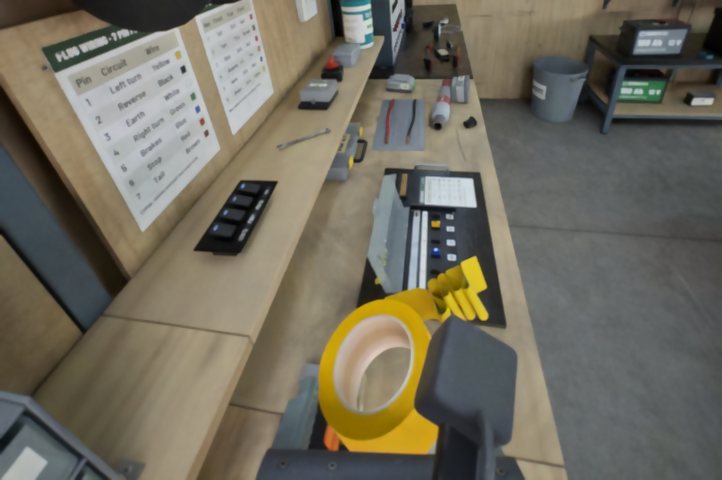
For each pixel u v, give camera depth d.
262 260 0.502
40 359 0.380
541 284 1.567
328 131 0.798
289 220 0.567
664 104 2.515
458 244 0.728
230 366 0.381
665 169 2.175
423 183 0.903
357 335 0.260
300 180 0.656
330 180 0.955
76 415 0.352
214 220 0.538
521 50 2.915
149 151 0.522
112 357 0.399
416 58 1.759
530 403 0.493
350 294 0.659
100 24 0.446
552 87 2.597
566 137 2.557
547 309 1.467
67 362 0.398
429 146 1.069
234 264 0.499
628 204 1.945
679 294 1.482
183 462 0.314
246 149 0.764
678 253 1.654
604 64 2.857
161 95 0.544
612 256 1.665
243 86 0.777
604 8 2.650
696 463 1.036
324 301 0.650
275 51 0.935
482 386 0.095
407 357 0.556
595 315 1.431
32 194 0.371
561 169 2.247
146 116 0.516
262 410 0.511
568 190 2.076
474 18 2.854
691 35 2.575
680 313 1.414
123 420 0.345
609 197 2.002
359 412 0.208
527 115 2.873
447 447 0.095
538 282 1.576
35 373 0.376
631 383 1.220
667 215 1.857
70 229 0.471
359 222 0.817
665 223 1.812
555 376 1.255
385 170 0.963
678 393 1.186
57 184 0.454
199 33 0.634
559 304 1.482
